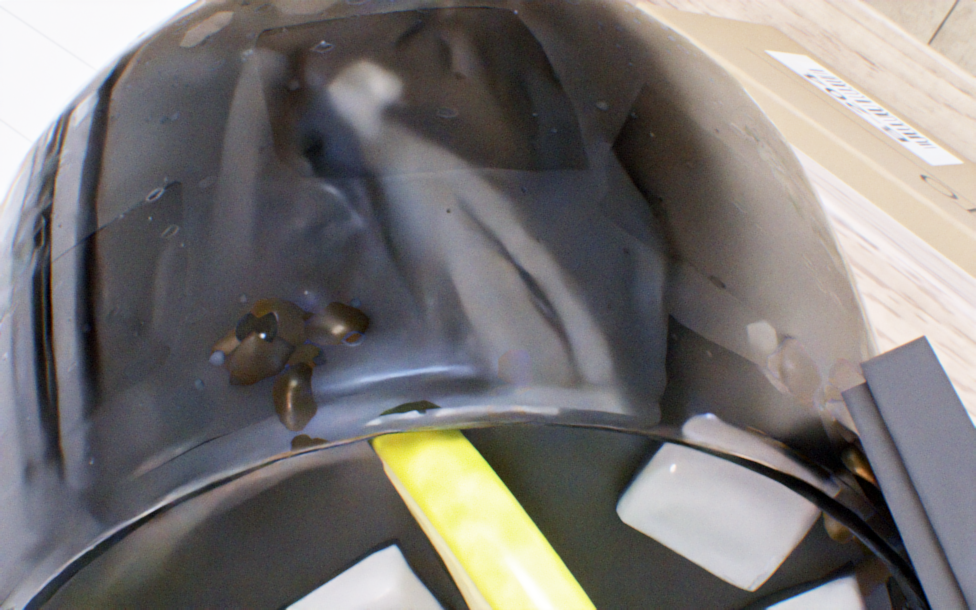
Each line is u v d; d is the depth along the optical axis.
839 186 0.359
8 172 0.457
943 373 0.105
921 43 0.855
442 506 0.096
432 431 0.101
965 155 0.846
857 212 0.346
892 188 0.687
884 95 0.865
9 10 0.451
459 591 0.111
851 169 0.696
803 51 0.868
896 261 0.336
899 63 0.859
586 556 0.111
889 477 0.101
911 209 0.684
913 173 0.721
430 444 0.100
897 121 0.820
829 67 0.868
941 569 0.092
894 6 1.093
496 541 0.094
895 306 0.336
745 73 0.718
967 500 0.094
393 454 0.101
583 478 0.107
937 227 0.679
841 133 0.714
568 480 0.107
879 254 0.337
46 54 0.445
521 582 0.092
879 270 0.337
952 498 0.095
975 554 0.090
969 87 0.842
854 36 0.870
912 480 0.098
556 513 0.109
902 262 0.335
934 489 0.096
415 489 0.098
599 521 0.109
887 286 0.337
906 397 0.105
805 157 0.366
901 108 0.861
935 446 0.099
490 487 0.096
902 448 0.101
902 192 0.685
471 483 0.097
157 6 0.423
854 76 0.872
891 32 0.860
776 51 0.822
